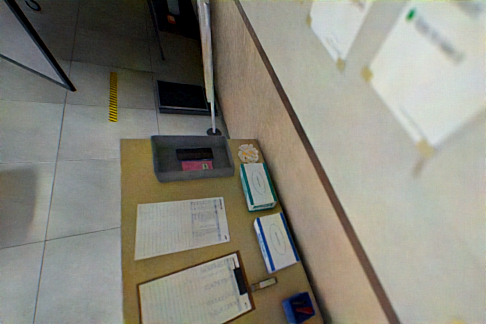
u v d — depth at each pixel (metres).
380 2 0.319
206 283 0.625
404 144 0.325
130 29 2.148
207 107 1.912
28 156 1.206
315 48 0.485
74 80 1.582
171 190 0.734
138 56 1.991
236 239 0.737
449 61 0.251
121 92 1.698
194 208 0.732
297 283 0.743
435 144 0.284
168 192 0.726
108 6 2.198
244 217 0.794
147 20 2.345
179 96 1.838
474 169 0.249
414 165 0.316
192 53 2.363
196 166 0.808
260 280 0.697
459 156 0.260
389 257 0.395
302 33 0.522
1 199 1.061
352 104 0.410
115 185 1.313
